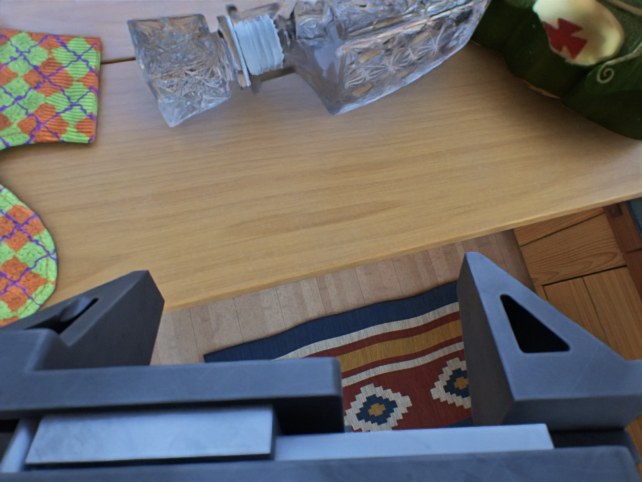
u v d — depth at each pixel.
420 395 1.003
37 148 0.257
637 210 0.737
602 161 0.327
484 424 0.120
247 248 0.264
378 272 1.064
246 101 0.288
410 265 1.083
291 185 0.279
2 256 0.231
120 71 0.278
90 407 0.076
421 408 0.997
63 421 0.077
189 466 0.068
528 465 0.066
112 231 0.253
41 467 0.074
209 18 0.298
